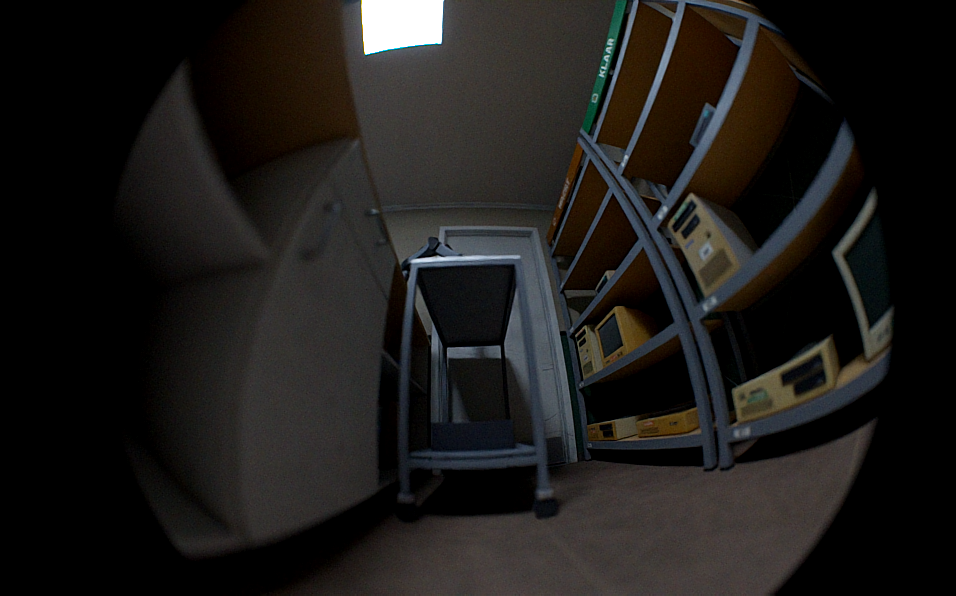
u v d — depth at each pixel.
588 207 1.657
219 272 0.233
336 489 0.327
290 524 0.170
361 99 1.308
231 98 0.182
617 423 1.146
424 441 1.398
